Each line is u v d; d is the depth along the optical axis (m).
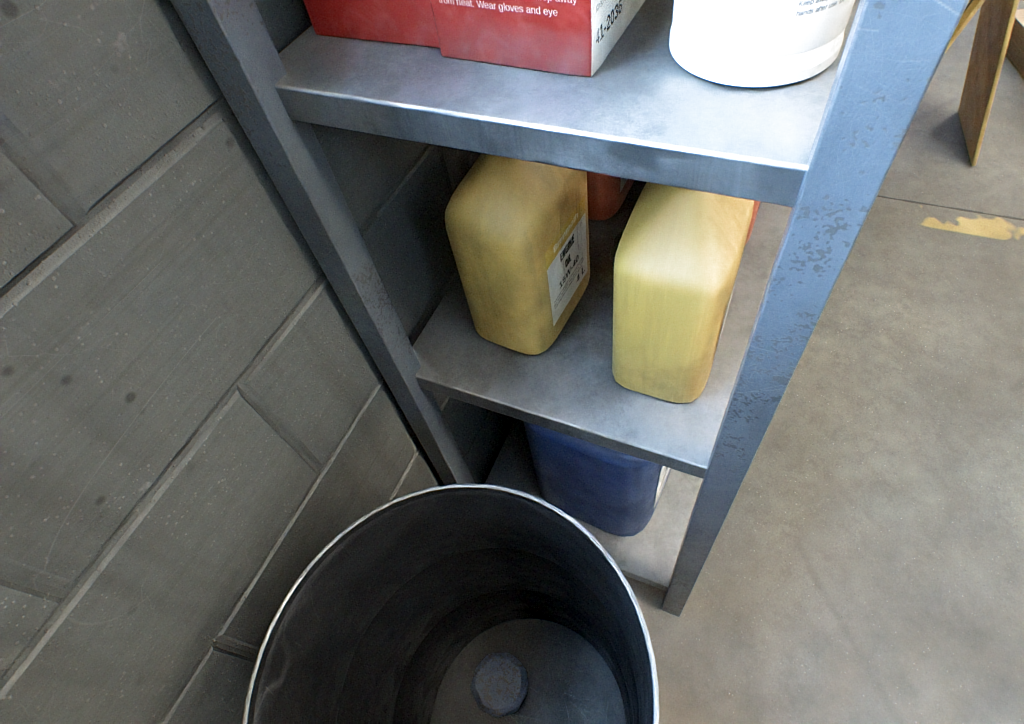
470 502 0.644
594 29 0.374
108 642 0.489
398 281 0.761
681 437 0.670
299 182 0.489
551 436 0.901
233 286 0.517
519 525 0.681
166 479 0.506
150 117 0.411
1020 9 2.041
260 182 0.515
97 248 0.401
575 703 1.049
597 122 0.368
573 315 0.790
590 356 0.749
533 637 1.119
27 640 0.425
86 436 0.428
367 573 0.676
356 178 0.631
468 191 0.605
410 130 0.418
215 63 0.415
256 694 0.532
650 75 0.393
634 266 0.546
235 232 0.504
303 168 0.485
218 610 0.604
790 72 0.359
